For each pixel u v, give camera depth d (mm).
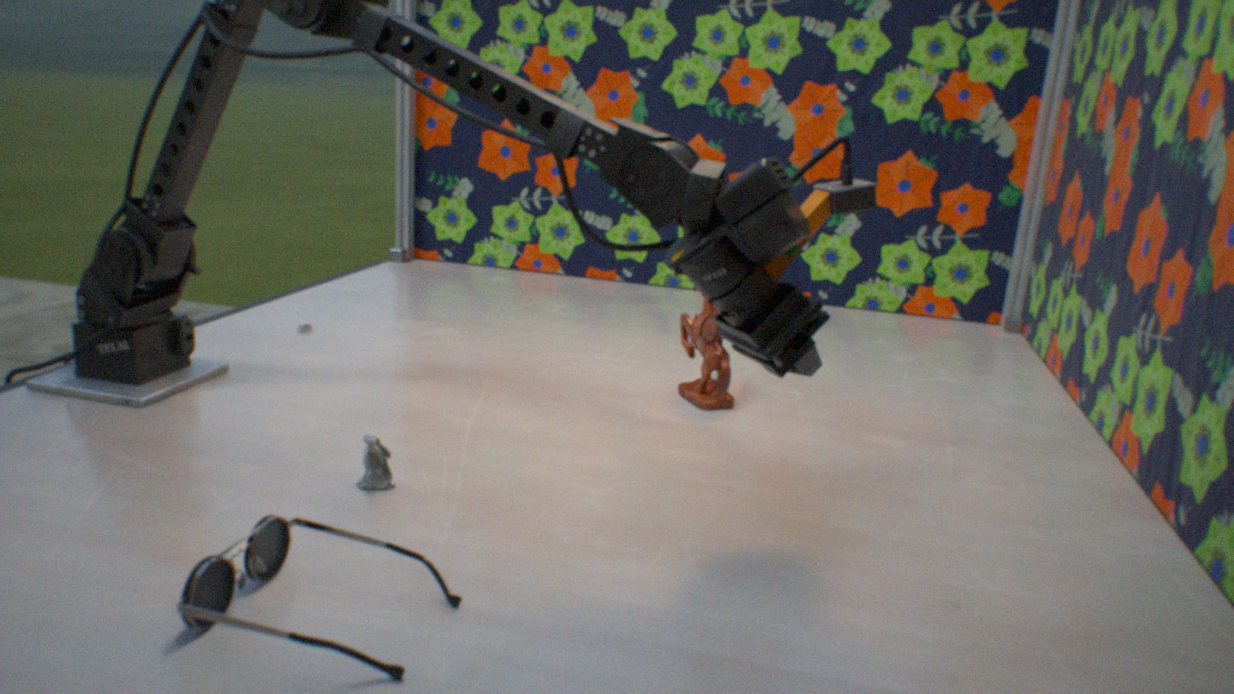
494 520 840
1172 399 960
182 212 1067
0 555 724
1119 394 1126
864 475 1001
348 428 1033
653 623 694
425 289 1738
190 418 1030
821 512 903
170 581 705
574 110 839
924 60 1683
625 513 872
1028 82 1652
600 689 613
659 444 1049
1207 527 840
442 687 604
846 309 1815
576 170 1887
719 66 1771
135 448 941
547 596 721
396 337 1406
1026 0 1621
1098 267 1280
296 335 1380
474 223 1968
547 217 1926
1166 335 999
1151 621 744
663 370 1331
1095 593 783
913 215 1753
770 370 830
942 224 1745
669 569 774
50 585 688
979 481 1006
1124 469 1070
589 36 1815
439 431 1043
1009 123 1675
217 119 1014
